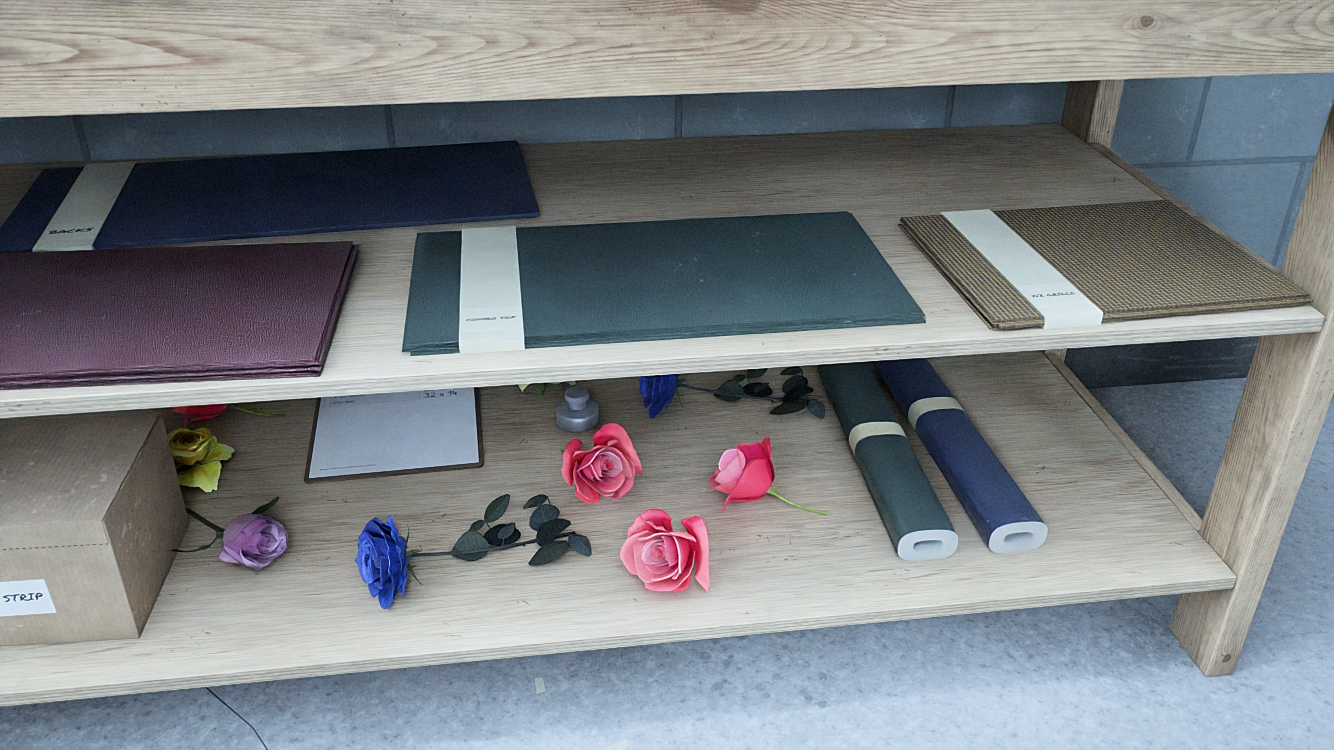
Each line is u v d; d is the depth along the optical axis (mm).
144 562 1235
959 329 1114
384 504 1421
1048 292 1155
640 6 896
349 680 1381
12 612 1181
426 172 1447
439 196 1377
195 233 1275
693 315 1111
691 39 915
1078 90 1610
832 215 1331
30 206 1339
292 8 860
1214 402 1952
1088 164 1519
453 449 1519
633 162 1509
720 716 1337
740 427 1579
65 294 1123
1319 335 1158
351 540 1360
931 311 1146
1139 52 975
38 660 1186
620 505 1424
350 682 1378
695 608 1263
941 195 1418
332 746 1294
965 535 1378
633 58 916
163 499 1299
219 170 1446
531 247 1246
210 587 1286
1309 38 991
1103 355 1954
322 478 1462
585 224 1302
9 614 1182
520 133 1616
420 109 1578
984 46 953
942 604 1273
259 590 1282
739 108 1643
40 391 999
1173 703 1361
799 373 1708
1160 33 969
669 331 1092
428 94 907
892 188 1437
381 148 1598
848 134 1616
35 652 1196
